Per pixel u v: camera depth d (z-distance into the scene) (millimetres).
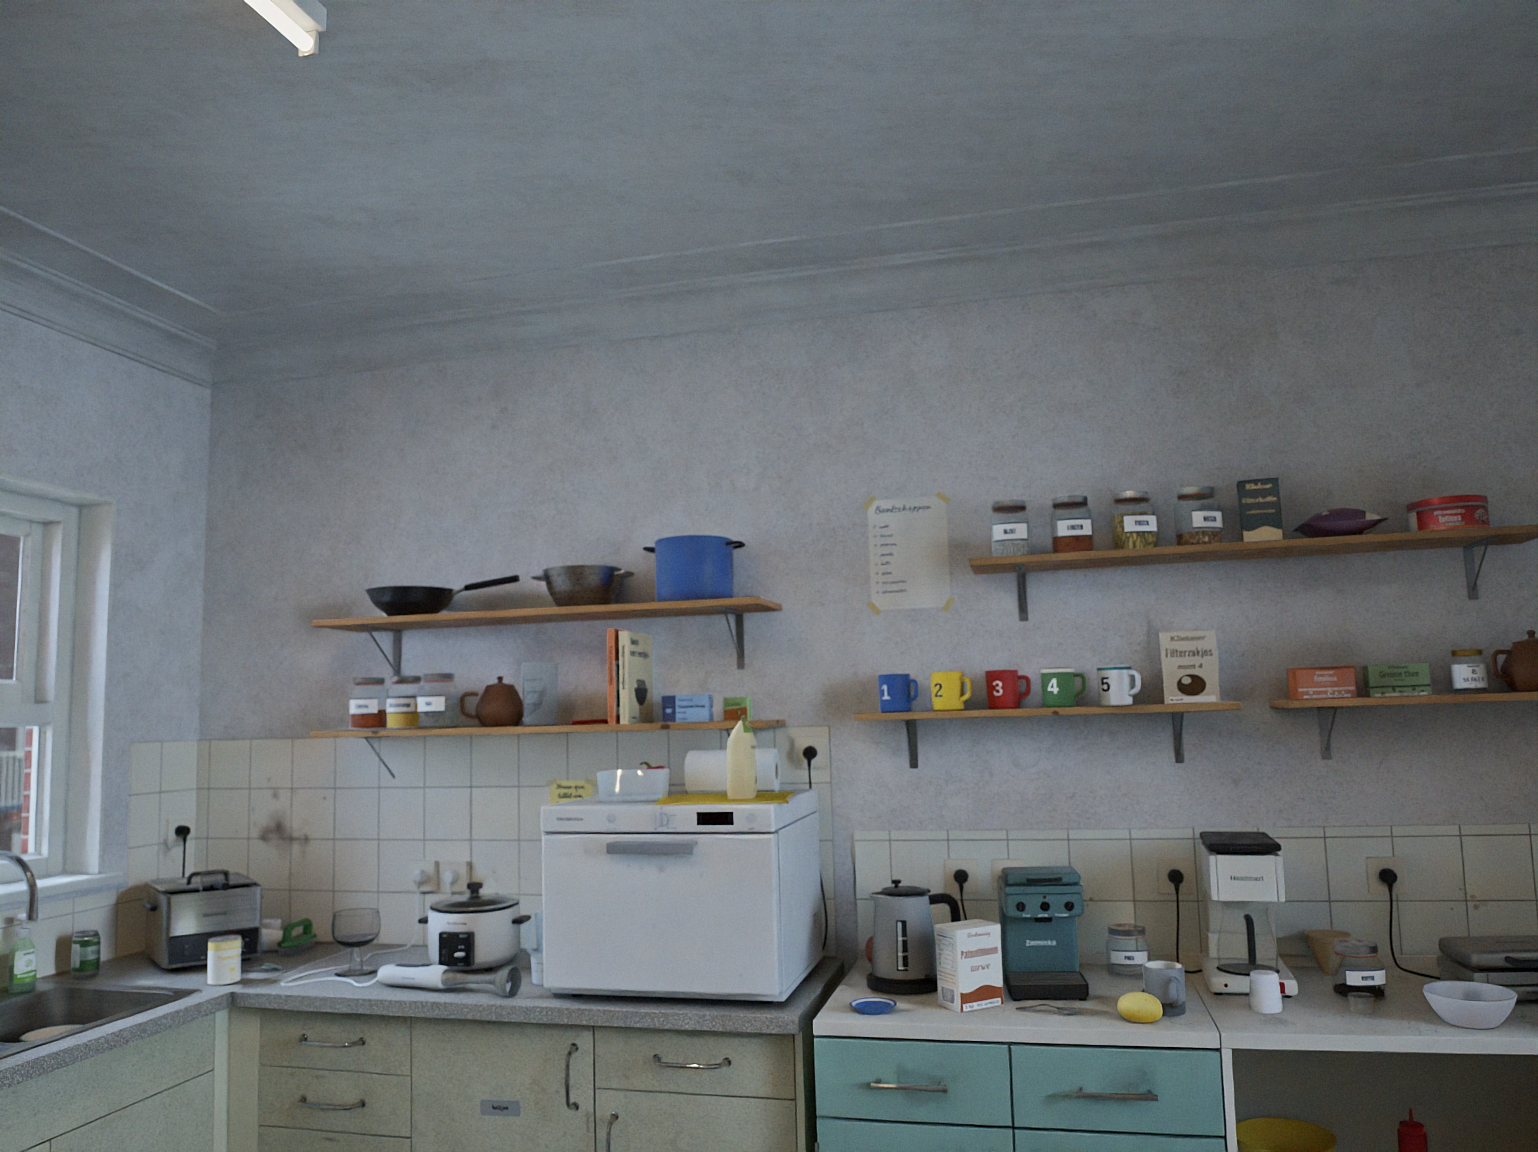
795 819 2606
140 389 3271
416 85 2073
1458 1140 2471
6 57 1924
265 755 3349
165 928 2863
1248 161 2456
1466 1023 2043
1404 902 2571
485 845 3142
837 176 2486
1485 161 2468
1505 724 2569
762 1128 2352
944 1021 2252
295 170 2376
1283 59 2059
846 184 2525
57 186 2399
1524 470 2620
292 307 3144
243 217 2587
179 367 3402
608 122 2229
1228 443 2792
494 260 2887
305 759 3314
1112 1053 2145
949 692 2732
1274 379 2783
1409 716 2621
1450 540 2513
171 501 3370
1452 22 1946
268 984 2716
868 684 2942
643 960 2434
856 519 3001
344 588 3357
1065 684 2670
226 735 3400
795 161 2412
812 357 3084
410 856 3195
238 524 3477
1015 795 2819
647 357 3204
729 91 2130
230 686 3416
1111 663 2800
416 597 3047
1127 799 2753
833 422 3048
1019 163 2446
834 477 3029
